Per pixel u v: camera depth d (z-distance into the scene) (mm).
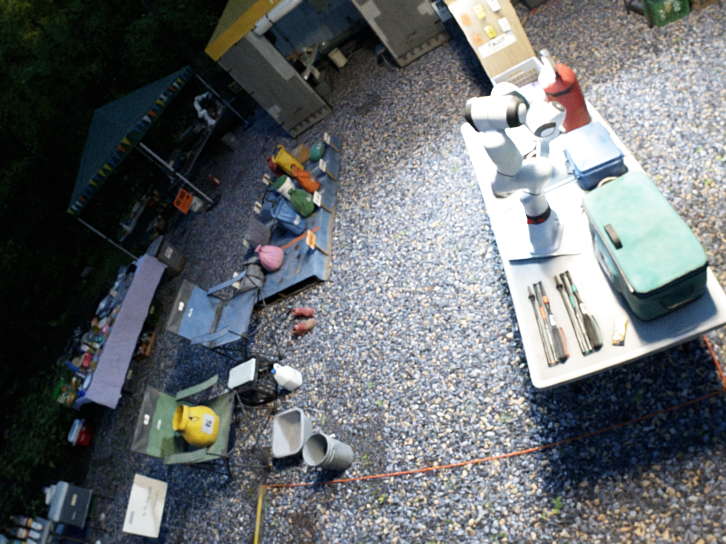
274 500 2626
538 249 1638
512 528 1670
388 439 2407
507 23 2617
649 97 2591
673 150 2234
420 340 2717
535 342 1439
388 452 2351
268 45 5318
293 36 7949
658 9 2971
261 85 5806
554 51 3652
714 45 2399
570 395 1892
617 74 2934
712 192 1927
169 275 6434
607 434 1667
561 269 1540
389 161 4280
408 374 2613
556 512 1590
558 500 1614
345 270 3655
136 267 5699
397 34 5213
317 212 4288
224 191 7408
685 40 2621
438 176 3629
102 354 4597
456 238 3058
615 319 1279
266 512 2593
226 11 5237
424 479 2107
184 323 3407
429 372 2523
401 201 3757
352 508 2248
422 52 5421
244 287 4004
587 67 3216
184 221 8073
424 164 3878
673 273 1036
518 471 1827
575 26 3685
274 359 3554
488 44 2794
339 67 7526
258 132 8380
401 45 5340
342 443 2483
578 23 3683
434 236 3213
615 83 2895
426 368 2553
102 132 6840
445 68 4832
